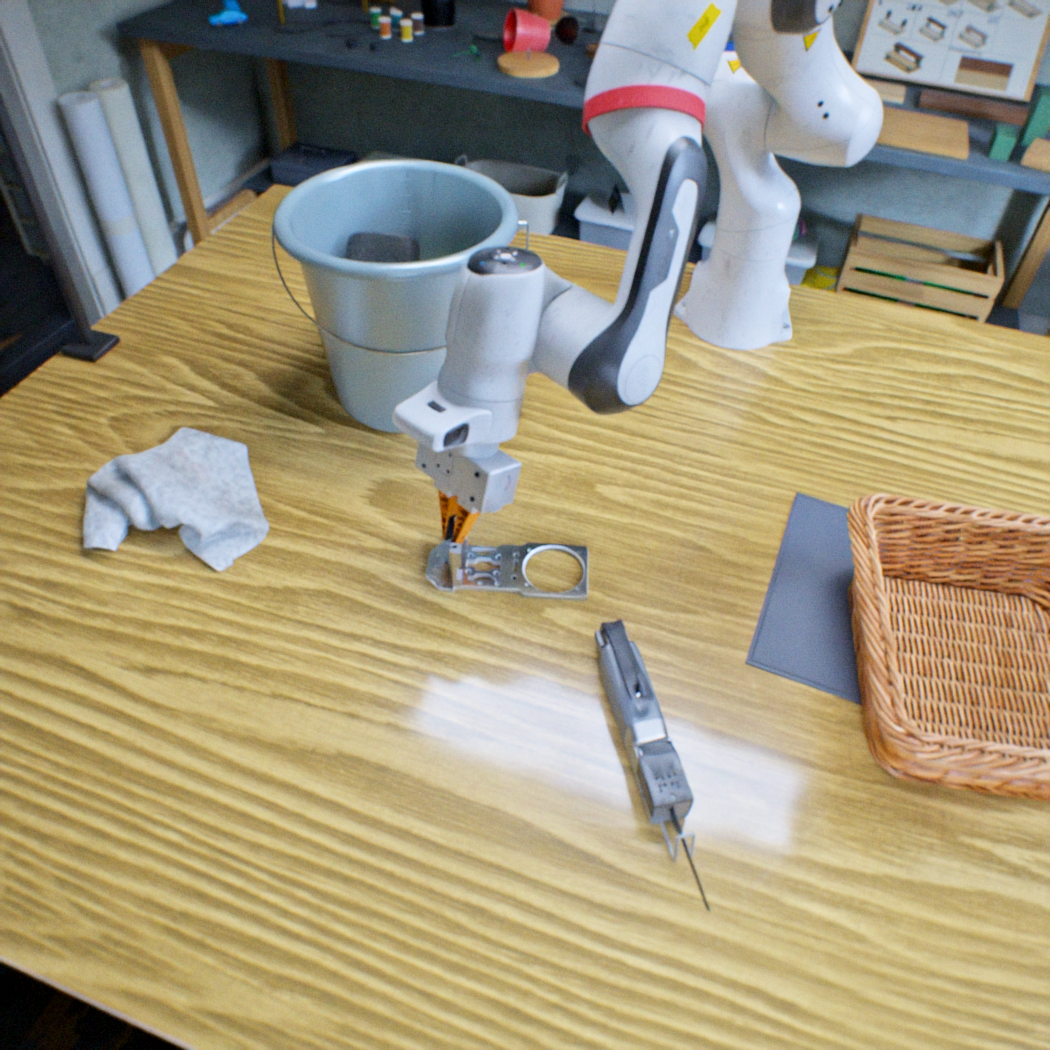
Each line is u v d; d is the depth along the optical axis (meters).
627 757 0.788
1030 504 1.050
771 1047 0.621
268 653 0.856
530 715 0.816
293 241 0.912
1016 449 1.126
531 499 1.026
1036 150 1.766
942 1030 0.631
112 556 0.940
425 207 1.099
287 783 0.758
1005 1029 0.632
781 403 1.178
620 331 0.757
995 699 0.829
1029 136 1.842
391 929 0.673
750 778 0.777
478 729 0.804
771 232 1.146
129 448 1.068
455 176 1.058
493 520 0.999
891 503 0.901
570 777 0.772
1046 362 1.276
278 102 2.961
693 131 0.740
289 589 0.916
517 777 0.770
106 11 2.350
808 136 1.021
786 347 1.277
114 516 0.942
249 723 0.800
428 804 0.749
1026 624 0.892
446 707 0.820
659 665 0.862
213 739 0.786
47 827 0.720
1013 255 2.521
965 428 1.154
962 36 2.057
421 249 1.138
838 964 0.664
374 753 0.782
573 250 1.465
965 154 1.776
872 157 1.827
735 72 1.047
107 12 2.354
